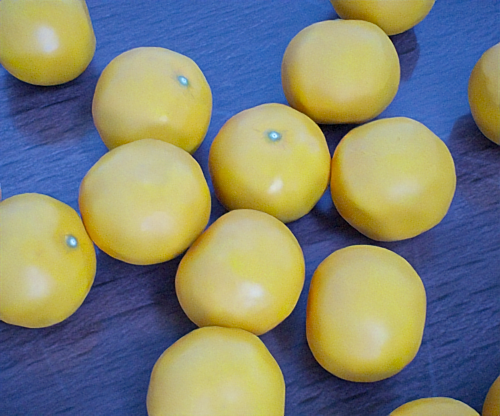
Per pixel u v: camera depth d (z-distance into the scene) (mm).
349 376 479
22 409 492
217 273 466
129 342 509
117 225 477
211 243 473
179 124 517
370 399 500
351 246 485
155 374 457
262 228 476
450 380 506
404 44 598
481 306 524
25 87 577
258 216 485
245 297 466
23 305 472
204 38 596
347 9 568
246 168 503
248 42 595
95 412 493
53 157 556
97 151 559
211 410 444
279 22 603
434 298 525
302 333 514
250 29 600
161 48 533
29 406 493
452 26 605
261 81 583
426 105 579
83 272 482
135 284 524
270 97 578
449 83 587
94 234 489
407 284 469
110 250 491
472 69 592
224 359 449
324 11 607
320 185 516
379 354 464
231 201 515
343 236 540
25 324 487
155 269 528
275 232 478
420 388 503
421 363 509
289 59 540
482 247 539
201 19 602
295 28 601
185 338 464
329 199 550
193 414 443
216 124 569
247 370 449
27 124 565
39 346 507
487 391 504
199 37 596
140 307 518
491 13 611
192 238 492
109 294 521
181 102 516
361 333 460
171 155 490
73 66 549
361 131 513
